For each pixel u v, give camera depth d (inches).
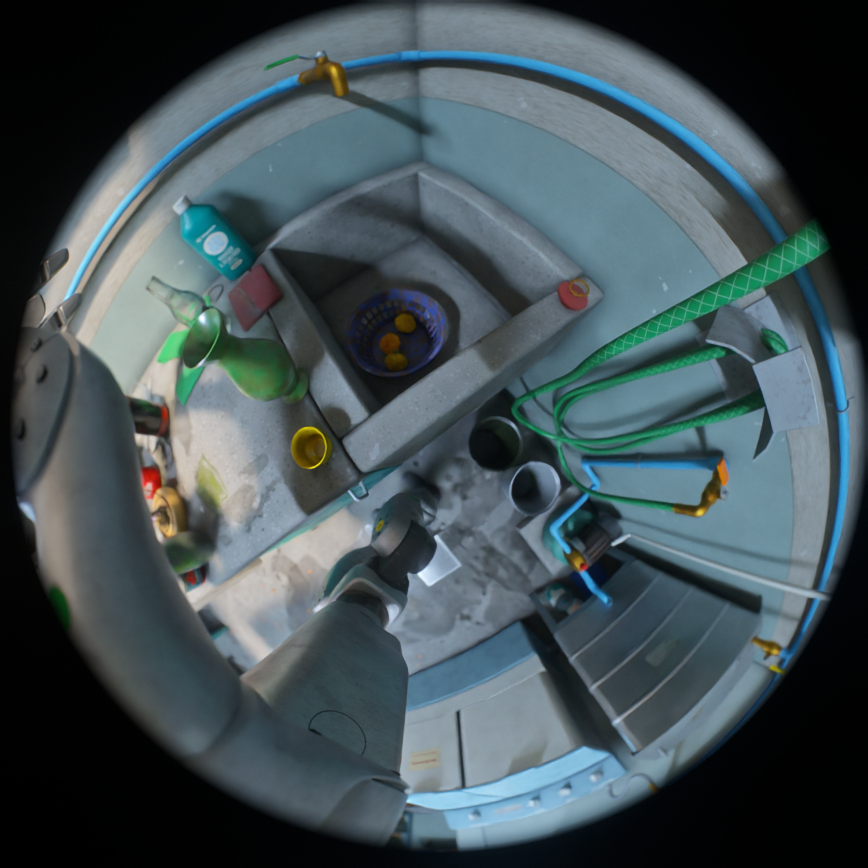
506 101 6.17
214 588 11.57
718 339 5.55
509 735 13.80
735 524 9.85
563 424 32.48
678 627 12.36
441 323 20.35
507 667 27.64
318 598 15.20
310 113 6.52
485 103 7.05
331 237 18.23
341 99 6.44
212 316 6.10
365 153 12.87
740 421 8.01
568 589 39.46
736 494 9.51
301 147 9.14
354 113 8.27
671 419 14.44
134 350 10.87
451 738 16.34
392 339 21.84
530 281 17.13
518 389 38.75
